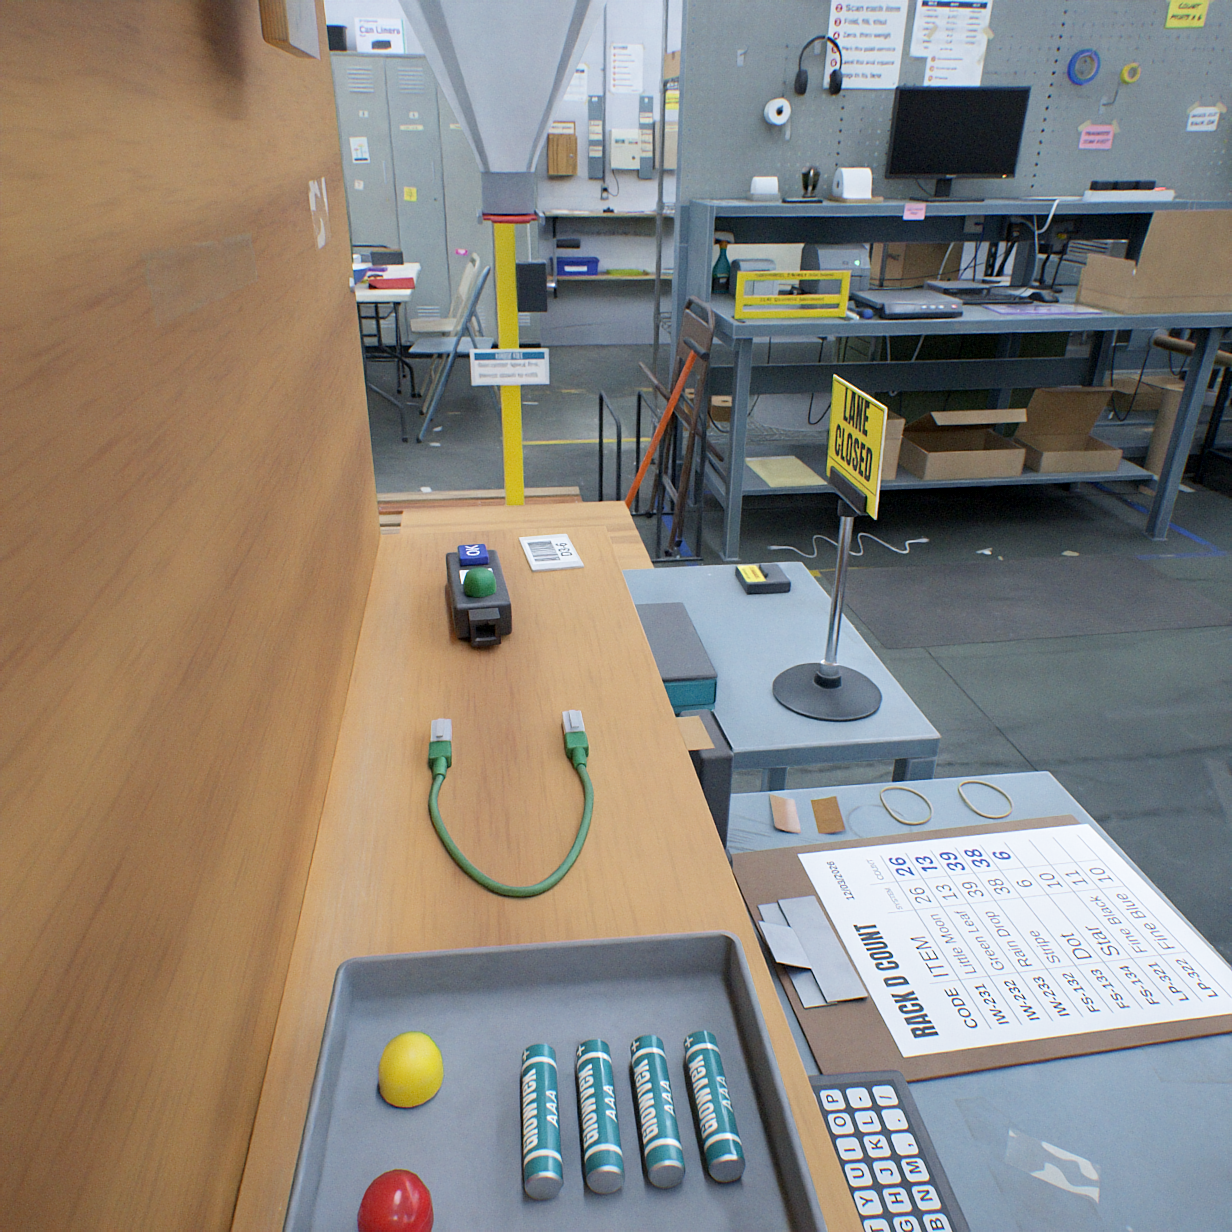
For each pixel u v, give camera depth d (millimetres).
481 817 429
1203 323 3417
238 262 333
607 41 6572
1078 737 2570
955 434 3980
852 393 896
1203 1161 583
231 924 282
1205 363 3557
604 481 4451
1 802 156
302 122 484
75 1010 179
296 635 396
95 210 209
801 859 810
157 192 251
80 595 189
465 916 375
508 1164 282
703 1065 299
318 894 385
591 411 5593
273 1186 280
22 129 177
